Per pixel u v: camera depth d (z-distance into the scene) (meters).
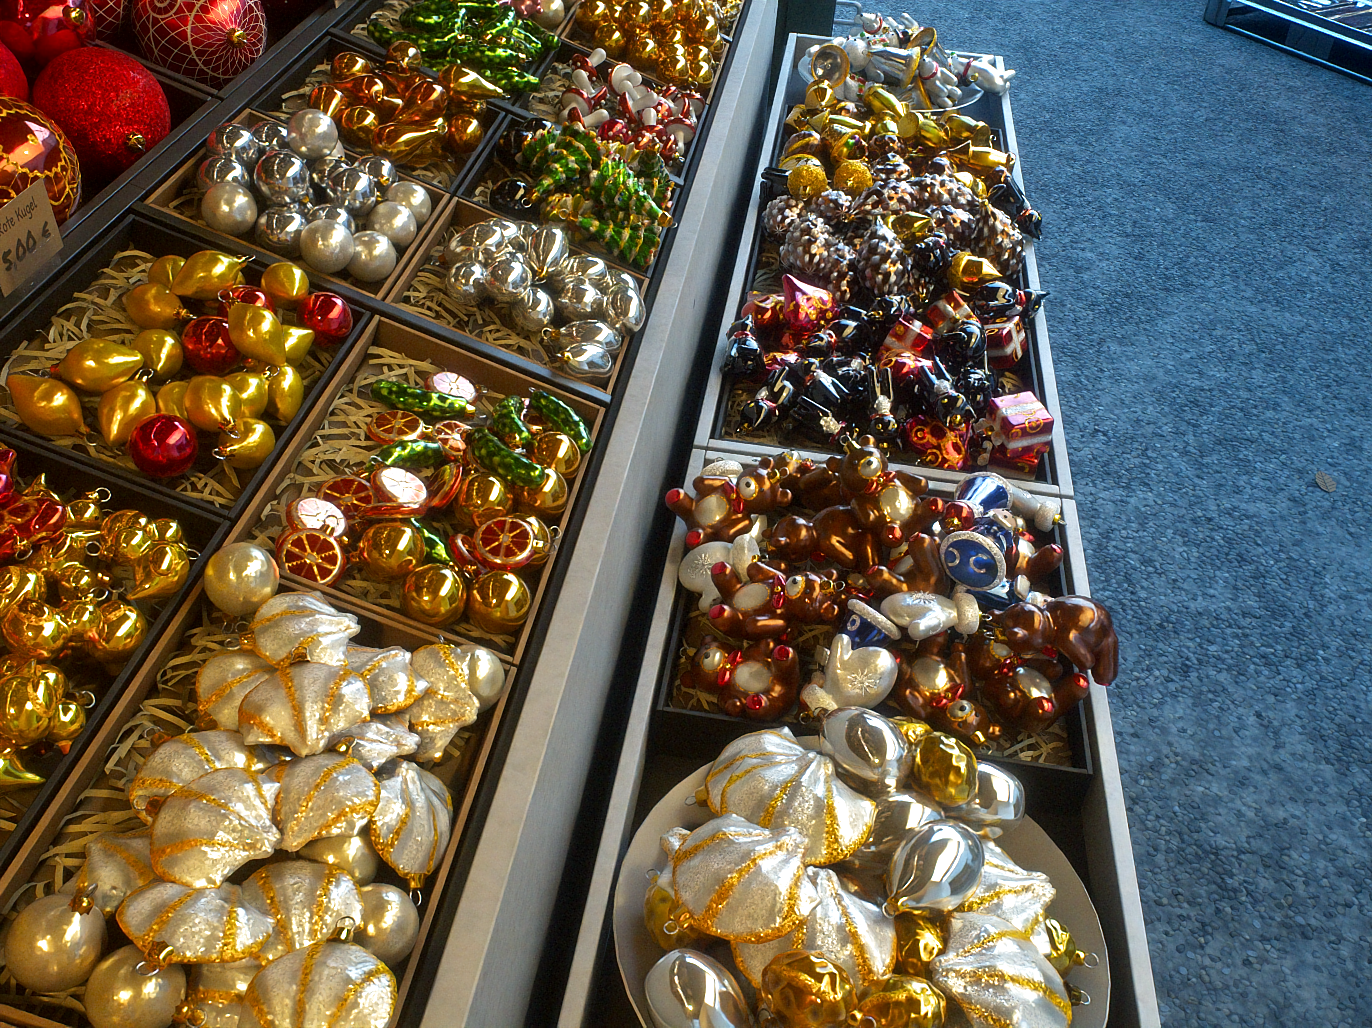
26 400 0.530
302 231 0.673
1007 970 0.501
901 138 1.176
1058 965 0.539
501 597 0.539
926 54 1.331
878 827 0.558
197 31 0.779
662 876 0.538
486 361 0.675
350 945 0.395
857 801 0.560
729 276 1.244
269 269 0.632
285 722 0.445
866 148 1.183
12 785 0.414
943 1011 0.483
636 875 0.572
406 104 0.801
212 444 0.574
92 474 0.522
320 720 0.448
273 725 0.444
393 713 0.483
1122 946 0.566
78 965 0.376
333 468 0.598
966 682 0.669
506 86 0.906
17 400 0.532
